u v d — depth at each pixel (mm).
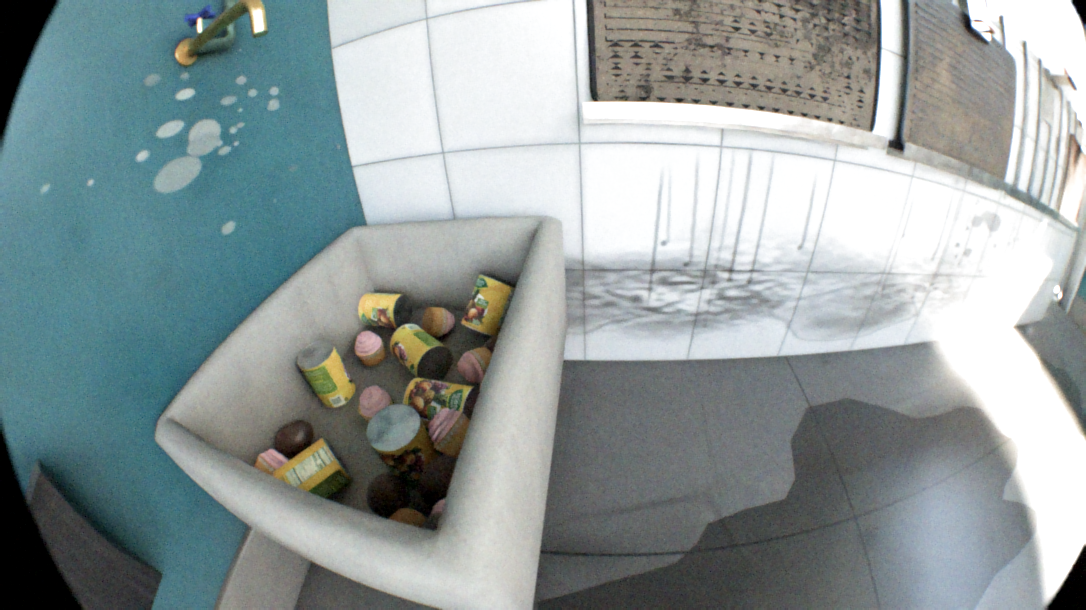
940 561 289
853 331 878
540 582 499
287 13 414
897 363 828
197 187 328
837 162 631
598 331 945
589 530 588
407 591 219
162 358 267
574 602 463
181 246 309
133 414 196
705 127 641
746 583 445
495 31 572
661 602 447
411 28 566
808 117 569
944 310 796
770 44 506
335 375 518
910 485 489
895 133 558
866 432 659
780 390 837
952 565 258
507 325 394
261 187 467
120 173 179
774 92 556
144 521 151
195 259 337
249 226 449
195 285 338
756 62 530
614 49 553
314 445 386
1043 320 708
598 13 521
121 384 185
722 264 805
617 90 598
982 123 428
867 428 668
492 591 190
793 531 510
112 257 183
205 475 196
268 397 427
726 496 614
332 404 528
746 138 641
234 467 209
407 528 203
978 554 225
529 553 316
